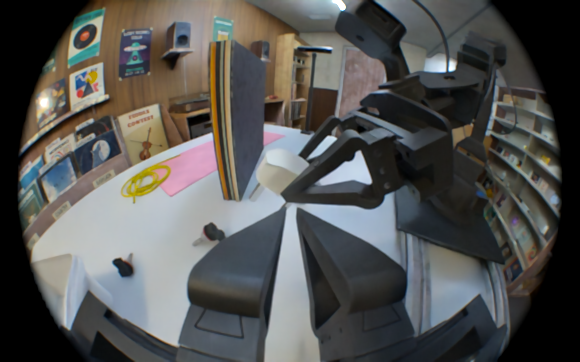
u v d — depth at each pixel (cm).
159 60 81.2
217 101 22.1
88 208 22.5
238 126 27.3
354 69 238.7
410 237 22.4
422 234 21.7
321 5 121.4
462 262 18.7
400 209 27.5
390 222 30.7
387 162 8.1
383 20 5.8
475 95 5.9
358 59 224.3
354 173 48.7
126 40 42.8
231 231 27.1
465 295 12.4
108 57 37.8
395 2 68.7
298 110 285.7
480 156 19.0
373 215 32.6
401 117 9.7
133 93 75.4
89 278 6.9
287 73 222.4
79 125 37.0
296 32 228.3
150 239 22.1
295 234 27.8
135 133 87.7
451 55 112.7
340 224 30.2
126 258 17.1
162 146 113.7
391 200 37.5
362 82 245.2
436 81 7.8
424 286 14.3
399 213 26.5
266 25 163.0
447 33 69.1
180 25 65.2
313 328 5.4
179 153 55.6
